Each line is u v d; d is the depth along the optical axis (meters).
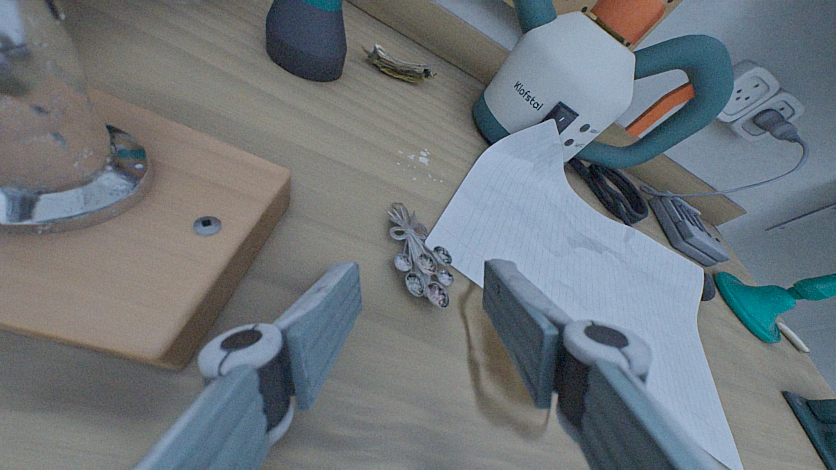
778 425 0.247
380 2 0.338
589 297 0.224
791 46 0.319
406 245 0.172
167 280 0.085
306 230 0.148
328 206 0.163
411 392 0.126
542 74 0.234
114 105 0.108
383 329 0.137
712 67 0.228
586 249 0.265
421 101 0.284
